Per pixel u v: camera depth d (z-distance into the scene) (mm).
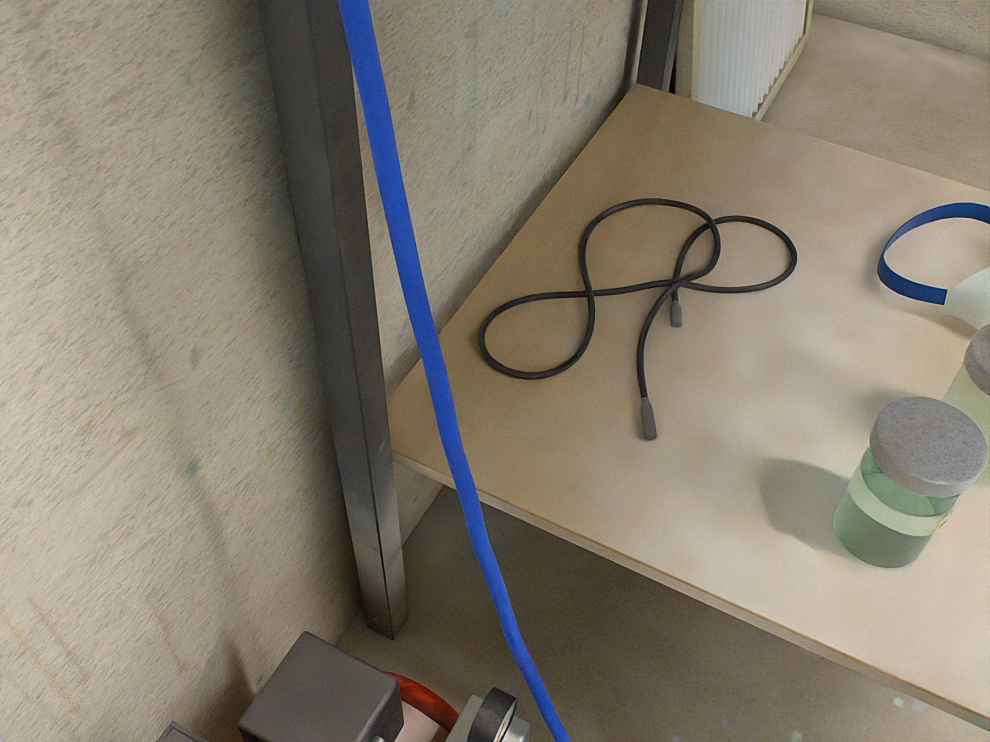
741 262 1045
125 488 629
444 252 958
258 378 729
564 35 1030
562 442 886
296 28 535
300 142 598
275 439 789
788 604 785
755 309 1000
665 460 875
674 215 1093
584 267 1022
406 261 440
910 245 1068
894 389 934
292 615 954
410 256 439
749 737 1035
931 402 755
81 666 658
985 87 1843
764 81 1706
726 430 898
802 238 1072
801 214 1098
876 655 758
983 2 1836
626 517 836
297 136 595
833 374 945
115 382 581
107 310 551
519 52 940
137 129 519
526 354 955
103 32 473
